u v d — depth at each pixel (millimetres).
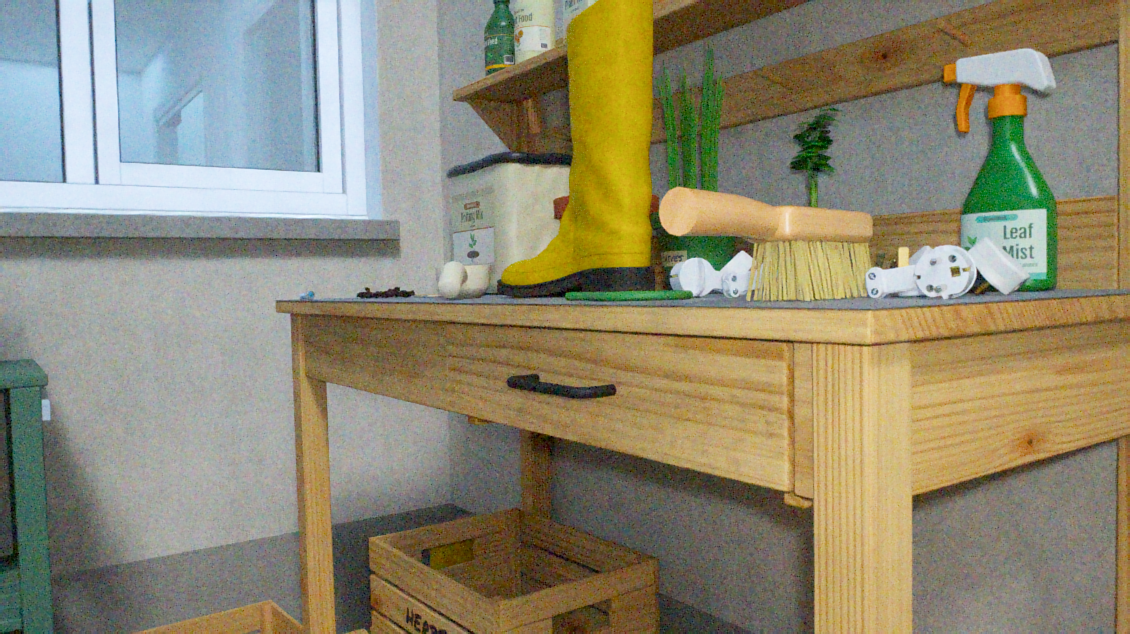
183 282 1738
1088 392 705
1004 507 961
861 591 525
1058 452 677
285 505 1868
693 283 835
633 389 709
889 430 526
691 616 1396
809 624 1198
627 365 714
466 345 946
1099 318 655
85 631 1646
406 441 2030
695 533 1383
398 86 1999
